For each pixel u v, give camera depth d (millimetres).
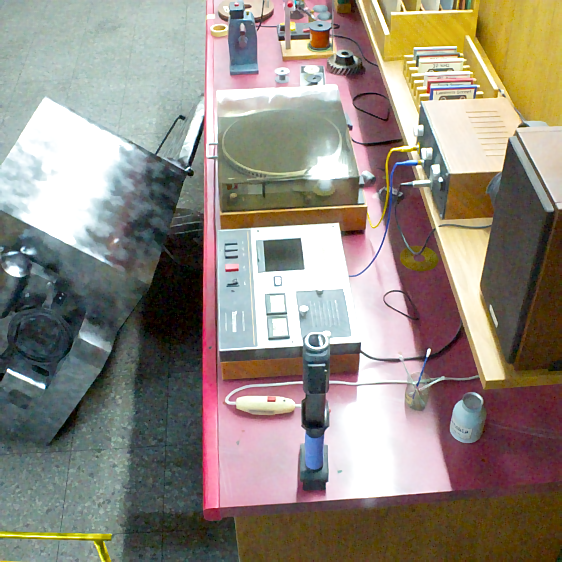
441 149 1453
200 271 3008
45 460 2457
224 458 1448
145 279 2131
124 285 2141
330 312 1582
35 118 2276
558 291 1085
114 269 2104
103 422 2561
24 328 2310
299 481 1408
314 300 1608
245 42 2418
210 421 1510
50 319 2141
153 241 2234
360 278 1786
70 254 2085
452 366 1592
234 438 1480
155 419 2565
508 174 1135
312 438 1307
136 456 2462
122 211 2239
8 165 2110
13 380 2290
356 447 1458
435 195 1503
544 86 1576
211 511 1381
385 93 2372
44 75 4262
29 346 2363
